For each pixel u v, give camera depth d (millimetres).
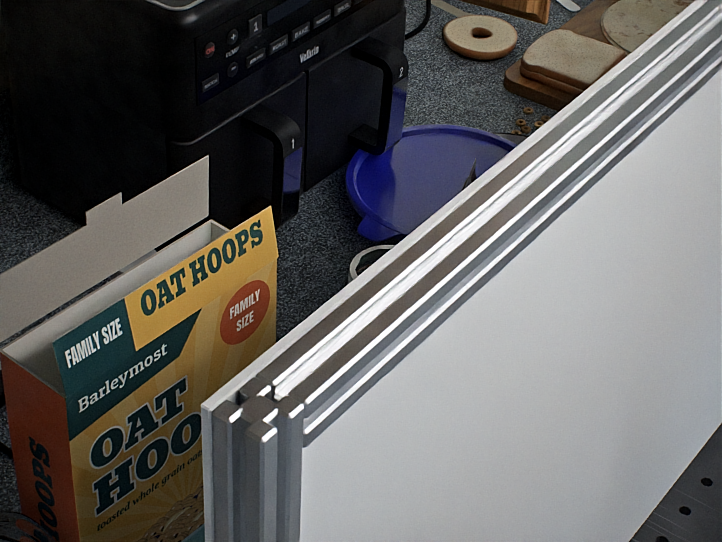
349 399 665
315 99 1538
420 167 1625
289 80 1487
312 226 1580
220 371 1051
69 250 967
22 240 1538
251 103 1449
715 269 1256
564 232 901
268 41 1418
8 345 957
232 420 621
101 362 933
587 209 918
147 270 1040
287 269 1519
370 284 696
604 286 1014
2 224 1558
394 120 1584
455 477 921
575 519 1212
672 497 1466
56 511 1009
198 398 1043
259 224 1015
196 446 1070
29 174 1572
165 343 981
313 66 1511
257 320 1060
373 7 1554
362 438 773
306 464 728
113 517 1025
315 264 1528
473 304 825
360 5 1528
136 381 974
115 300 1026
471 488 956
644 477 1359
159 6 1318
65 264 971
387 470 821
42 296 968
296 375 653
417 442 841
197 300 987
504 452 982
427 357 801
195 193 1050
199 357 1021
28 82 1487
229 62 1379
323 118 1568
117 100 1407
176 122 1374
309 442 649
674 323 1216
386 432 797
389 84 1547
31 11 1424
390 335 674
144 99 1379
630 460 1286
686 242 1143
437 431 861
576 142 814
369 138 1620
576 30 1914
